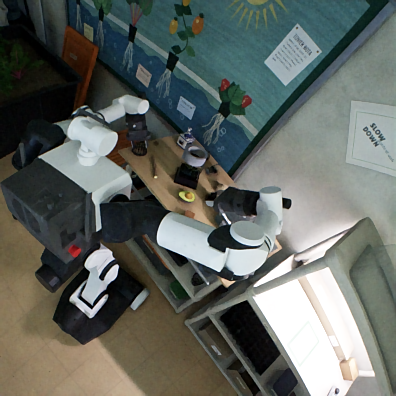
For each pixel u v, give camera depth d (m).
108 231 0.448
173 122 1.012
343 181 0.705
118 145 1.105
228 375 1.977
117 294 1.564
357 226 0.631
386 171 0.534
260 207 0.574
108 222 0.434
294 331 1.079
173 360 1.893
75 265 0.712
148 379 1.808
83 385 1.605
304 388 1.130
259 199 0.562
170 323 1.890
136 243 1.685
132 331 1.766
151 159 0.897
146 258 1.717
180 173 0.902
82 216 0.463
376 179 0.591
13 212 0.390
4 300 1.353
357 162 0.596
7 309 1.366
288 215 1.051
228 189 0.655
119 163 1.110
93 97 1.164
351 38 0.231
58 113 0.746
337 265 0.563
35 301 1.461
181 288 1.711
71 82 0.584
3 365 1.350
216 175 1.039
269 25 0.312
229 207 0.648
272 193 0.515
